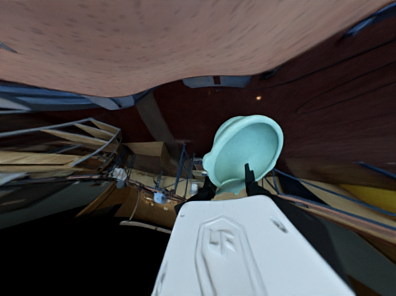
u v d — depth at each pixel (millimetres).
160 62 93
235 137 144
